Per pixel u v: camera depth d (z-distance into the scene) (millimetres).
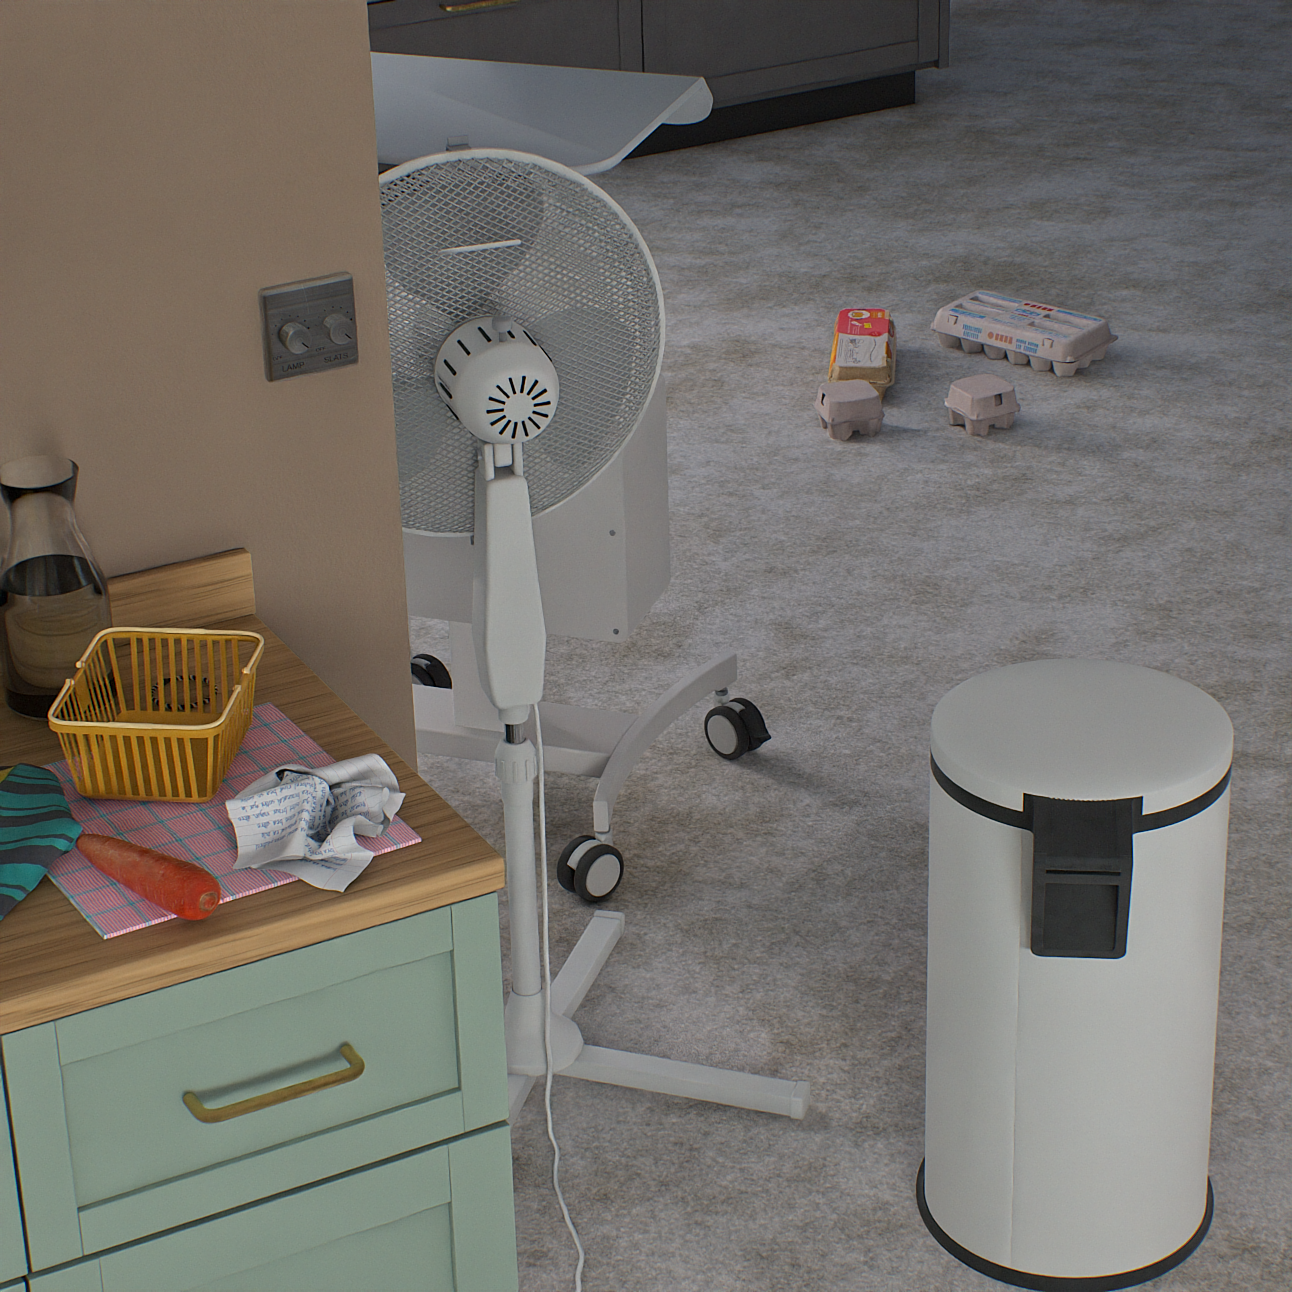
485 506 3538
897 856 4323
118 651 2887
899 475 5428
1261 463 5433
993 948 3355
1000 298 5952
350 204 2855
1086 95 7245
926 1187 3613
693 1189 3681
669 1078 3817
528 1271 3557
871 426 5559
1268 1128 3758
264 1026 2518
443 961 2575
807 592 5041
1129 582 5043
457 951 2569
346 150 2833
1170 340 5933
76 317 2774
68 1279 2513
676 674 4807
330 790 2616
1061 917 3282
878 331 5814
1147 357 5863
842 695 4734
